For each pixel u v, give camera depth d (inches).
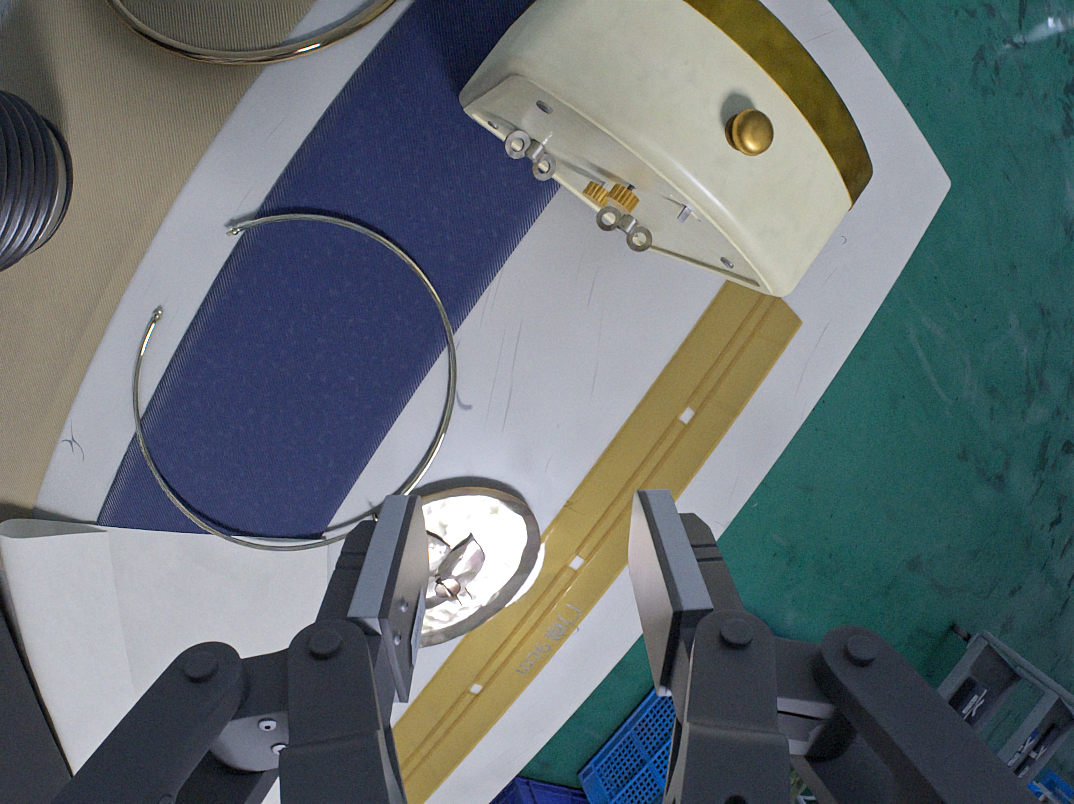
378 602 3.56
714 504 12.07
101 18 6.08
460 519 10.35
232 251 7.92
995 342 57.38
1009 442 64.54
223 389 8.46
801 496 54.26
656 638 3.94
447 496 10.10
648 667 55.68
